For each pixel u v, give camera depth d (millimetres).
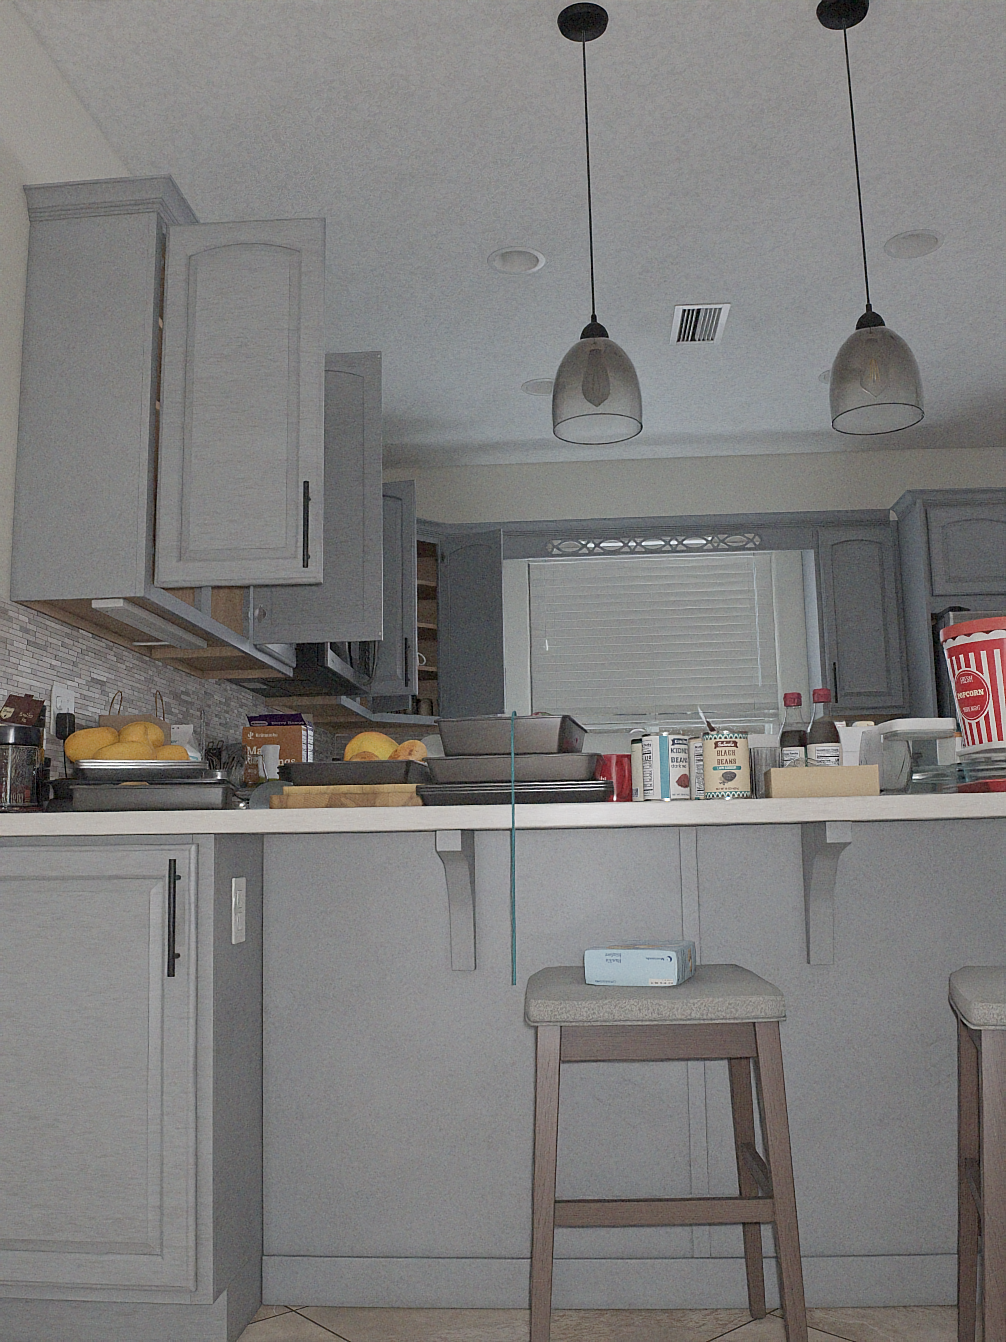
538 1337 1677
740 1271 2082
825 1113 2122
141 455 2543
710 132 3140
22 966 1938
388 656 4534
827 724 2125
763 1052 1756
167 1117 1887
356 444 3351
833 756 2109
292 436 2567
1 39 2506
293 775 2197
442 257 3813
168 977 1918
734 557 5834
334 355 3389
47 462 2556
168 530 2540
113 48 2736
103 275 2609
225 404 2577
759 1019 1751
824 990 2152
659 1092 2147
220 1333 1925
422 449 5715
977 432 5585
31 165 2653
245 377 2584
